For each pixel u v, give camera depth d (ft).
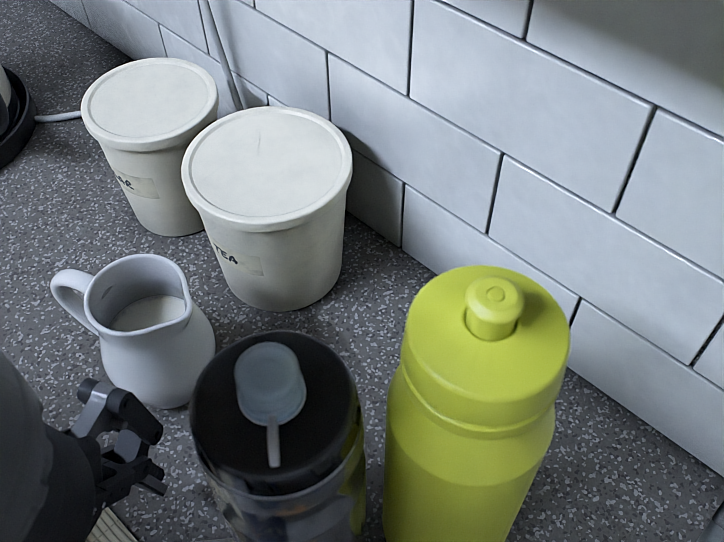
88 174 2.095
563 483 1.498
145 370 1.440
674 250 1.232
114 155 1.699
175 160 1.705
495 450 0.928
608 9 1.052
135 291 1.546
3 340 1.733
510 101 1.301
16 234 1.949
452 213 1.644
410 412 0.968
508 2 1.174
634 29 1.041
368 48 1.501
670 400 1.471
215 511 1.466
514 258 1.566
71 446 0.975
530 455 0.955
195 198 1.505
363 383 1.651
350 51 1.551
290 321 1.762
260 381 0.882
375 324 1.754
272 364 0.896
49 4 2.673
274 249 1.554
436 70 1.392
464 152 1.477
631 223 1.265
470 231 1.624
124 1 2.221
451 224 1.661
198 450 0.920
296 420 0.907
